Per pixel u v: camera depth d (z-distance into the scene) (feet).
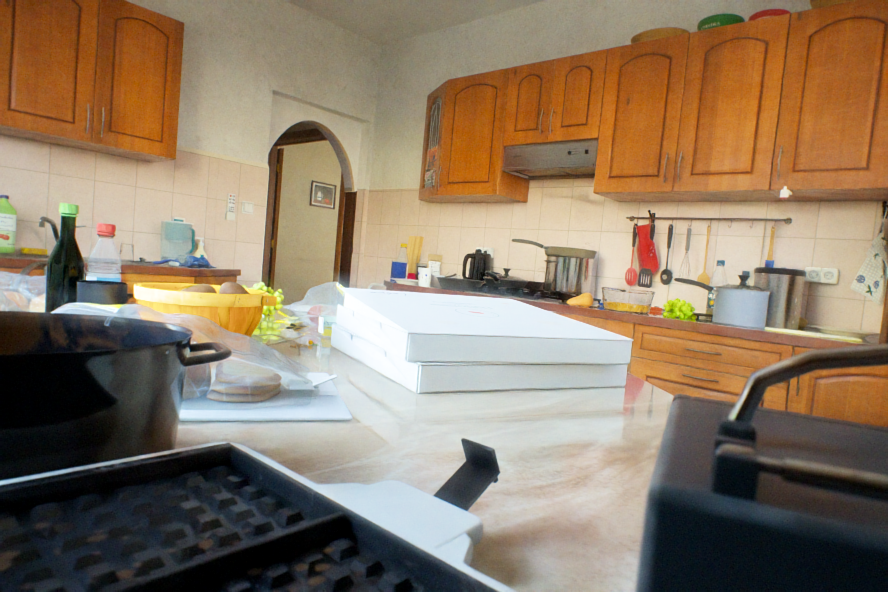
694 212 9.316
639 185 8.877
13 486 1.081
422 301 3.935
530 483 1.779
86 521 1.073
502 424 2.429
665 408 3.039
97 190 10.022
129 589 0.809
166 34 9.641
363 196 14.563
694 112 8.350
